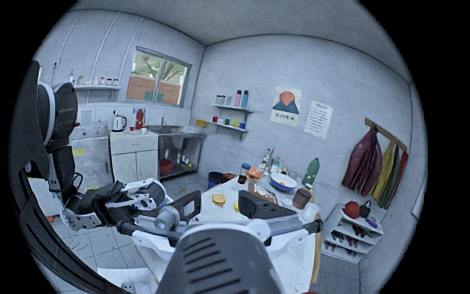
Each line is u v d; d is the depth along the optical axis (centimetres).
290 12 51.1
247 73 152.8
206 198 65.9
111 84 100.4
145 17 76.6
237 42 148.5
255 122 160.0
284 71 119.6
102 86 84.7
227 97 181.4
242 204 13.8
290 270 26.8
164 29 114.0
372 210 55.8
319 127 107.9
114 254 57.2
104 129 90.6
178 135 173.6
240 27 113.8
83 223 11.5
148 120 176.4
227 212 58.0
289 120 130.6
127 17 56.7
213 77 192.0
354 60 47.5
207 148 222.2
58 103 5.6
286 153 139.3
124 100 138.1
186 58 176.4
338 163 96.6
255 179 92.7
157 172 162.2
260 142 159.8
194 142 242.5
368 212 56.3
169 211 7.8
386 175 38.8
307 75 102.1
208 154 222.6
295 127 127.3
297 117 123.5
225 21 104.3
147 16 75.6
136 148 127.8
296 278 22.7
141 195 18.9
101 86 83.6
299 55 99.2
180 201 12.1
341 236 78.6
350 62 53.8
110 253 55.6
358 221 58.6
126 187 18.9
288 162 138.9
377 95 39.7
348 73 62.9
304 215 57.3
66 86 6.3
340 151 93.7
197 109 226.2
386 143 42.4
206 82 203.5
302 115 119.1
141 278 29.6
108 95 109.2
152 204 19.6
